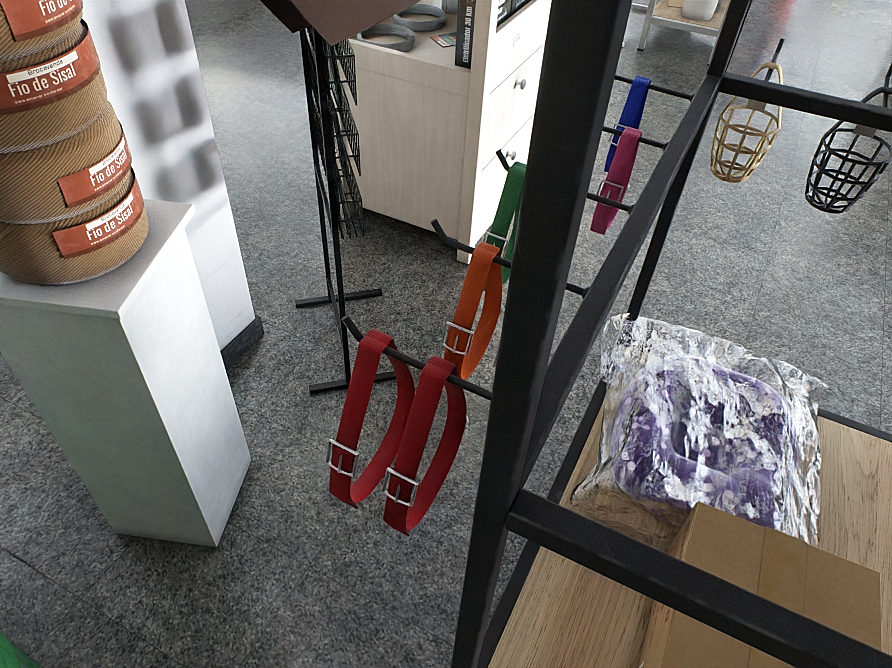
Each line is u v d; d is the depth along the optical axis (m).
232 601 1.518
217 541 1.608
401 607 1.523
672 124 3.286
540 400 0.428
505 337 0.281
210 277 1.810
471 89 1.974
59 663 1.409
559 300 0.268
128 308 1.042
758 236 2.631
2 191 0.912
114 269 1.083
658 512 0.875
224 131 3.058
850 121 0.771
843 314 2.316
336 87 1.308
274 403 1.933
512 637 0.787
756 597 0.340
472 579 0.445
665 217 0.958
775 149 3.145
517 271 0.254
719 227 2.665
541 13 2.197
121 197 1.040
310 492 1.728
